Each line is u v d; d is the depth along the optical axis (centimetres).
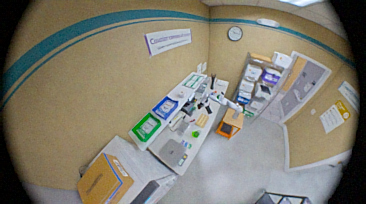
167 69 97.7
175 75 115.3
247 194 86.0
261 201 58.6
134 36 51.5
